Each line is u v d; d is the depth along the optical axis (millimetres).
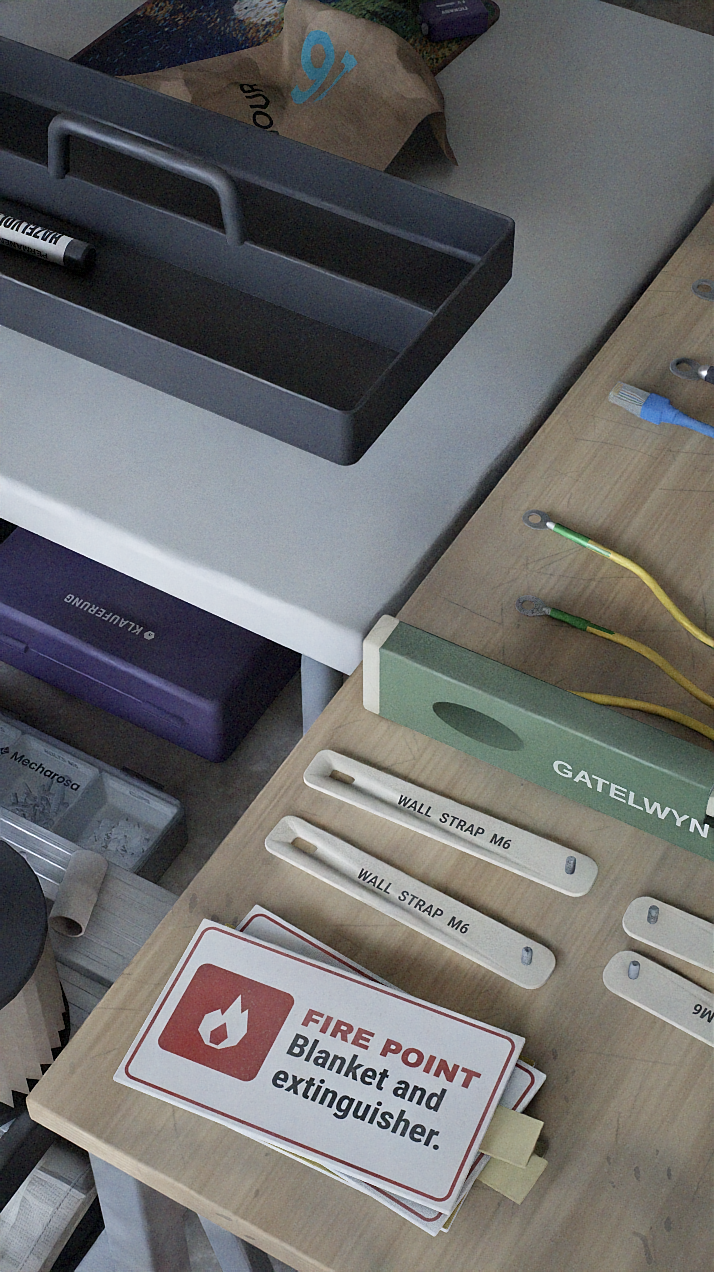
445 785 972
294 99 1412
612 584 1054
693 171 1373
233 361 1120
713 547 1070
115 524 1167
